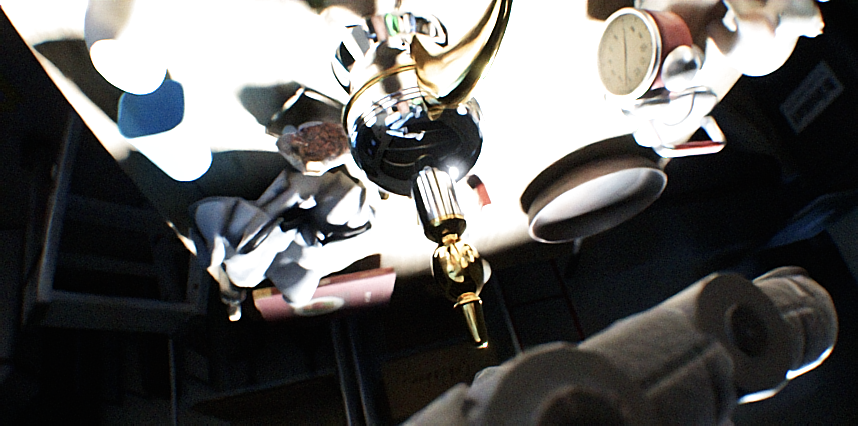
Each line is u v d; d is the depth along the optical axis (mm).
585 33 533
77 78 409
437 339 2501
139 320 1266
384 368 2004
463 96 269
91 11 253
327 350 2815
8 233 1876
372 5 350
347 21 356
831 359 3018
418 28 353
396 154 318
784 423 2794
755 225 3487
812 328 71
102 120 460
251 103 499
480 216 887
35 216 1298
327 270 816
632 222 3408
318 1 414
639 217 3433
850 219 1995
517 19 491
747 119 2027
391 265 986
